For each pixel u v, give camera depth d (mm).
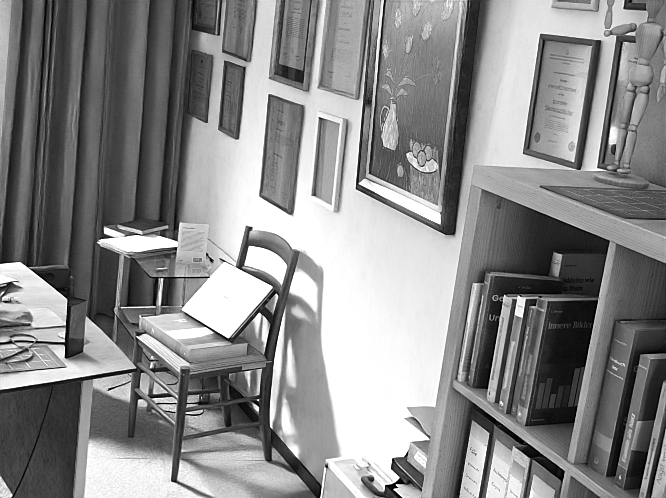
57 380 2921
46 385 2897
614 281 1610
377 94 3545
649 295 1648
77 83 5262
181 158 5620
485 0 3045
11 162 5410
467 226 1936
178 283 5646
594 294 2015
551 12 2768
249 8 4710
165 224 5003
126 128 5413
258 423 4193
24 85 5269
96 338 3278
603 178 1895
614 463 1647
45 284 3742
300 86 4169
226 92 4968
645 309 1652
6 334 3216
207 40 5256
